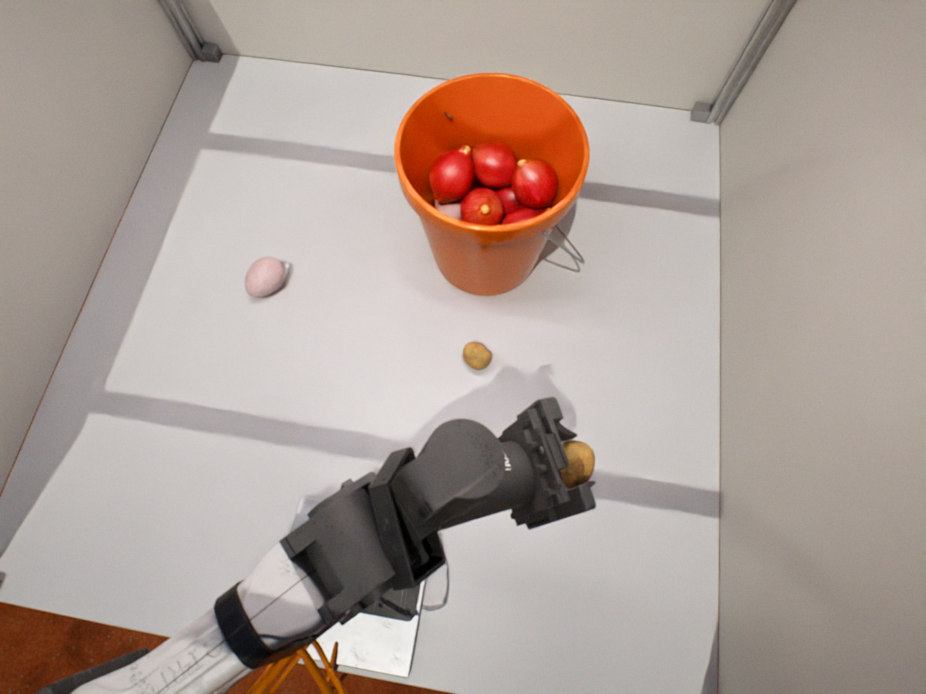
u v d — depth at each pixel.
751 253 0.823
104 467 0.821
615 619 0.747
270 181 1.001
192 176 1.006
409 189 0.665
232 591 0.357
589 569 0.770
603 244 0.952
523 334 0.894
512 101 0.761
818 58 0.706
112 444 0.834
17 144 0.749
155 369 0.876
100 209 0.922
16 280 0.781
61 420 0.847
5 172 0.738
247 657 0.344
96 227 0.920
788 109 0.770
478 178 0.822
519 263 0.793
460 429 0.360
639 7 0.873
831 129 0.651
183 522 0.794
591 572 0.768
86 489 0.810
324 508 0.369
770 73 0.847
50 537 0.786
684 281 0.927
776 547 0.635
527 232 0.662
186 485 0.812
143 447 0.832
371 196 0.989
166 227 0.968
